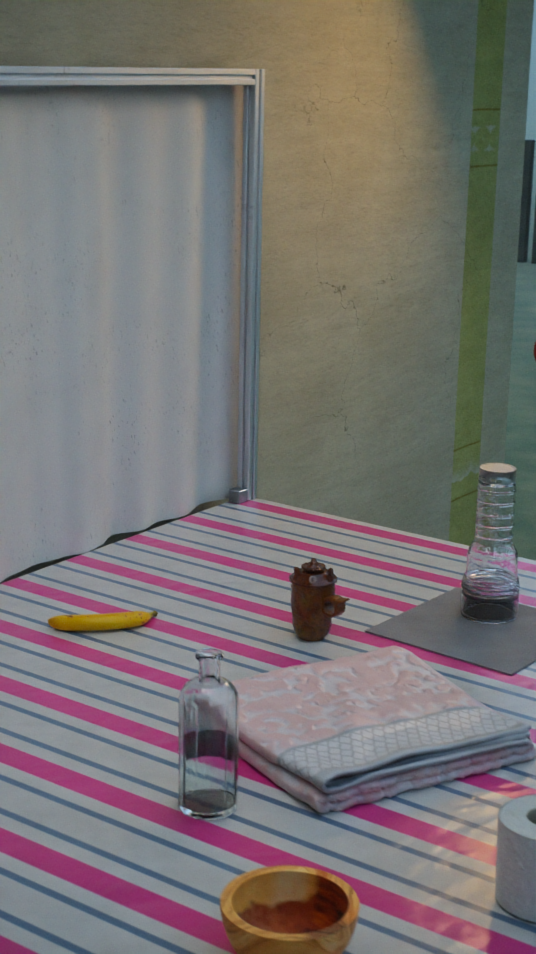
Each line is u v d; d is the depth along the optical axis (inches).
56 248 101.75
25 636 92.79
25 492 103.58
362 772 72.33
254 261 116.99
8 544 102.68
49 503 105.58
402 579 104.43
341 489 140.11
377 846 68.96
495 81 150.46
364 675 83.33
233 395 120.89
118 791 73.57
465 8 143.22
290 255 126.88
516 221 159.46
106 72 99.92
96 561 106.75
